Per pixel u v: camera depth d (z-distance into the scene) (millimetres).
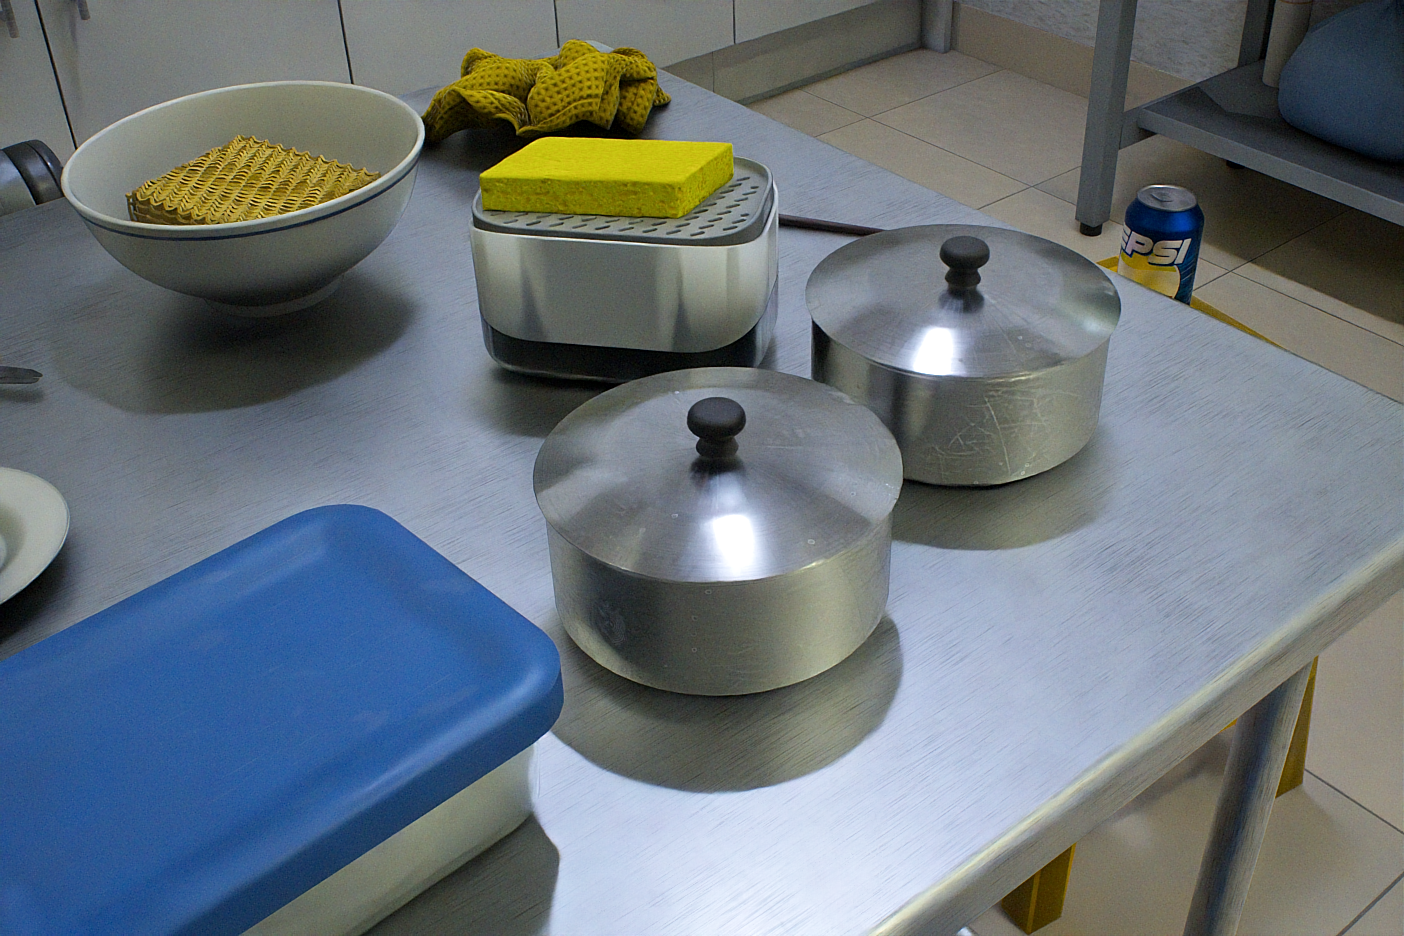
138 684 473
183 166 799
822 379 657
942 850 488
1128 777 523
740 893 477
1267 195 2503
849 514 527
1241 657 558
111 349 763
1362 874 1363
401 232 861
